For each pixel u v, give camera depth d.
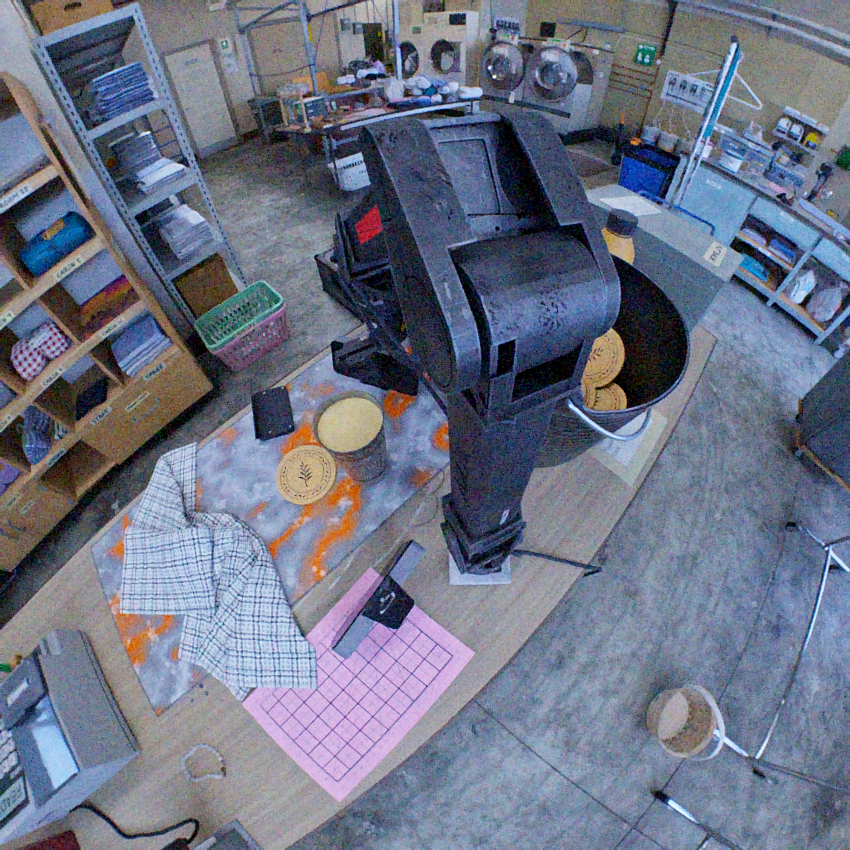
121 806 0.228
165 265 1.601
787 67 2.010
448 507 0.330
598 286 0.126
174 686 0.340
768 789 0.662
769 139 2.847
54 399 1.082
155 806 0.241
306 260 2.395
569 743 0.921
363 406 0.423
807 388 1.757
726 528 1.309
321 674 0.367
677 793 0.748
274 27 3.721
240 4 3.068
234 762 0.296
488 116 0.116
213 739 0.309
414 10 4.797
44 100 0.552
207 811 0.252
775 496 1.368
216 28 3.166
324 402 0.412
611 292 0.132
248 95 4.450
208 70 3.643
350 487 0.504
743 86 2.607
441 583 0.434
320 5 3.828
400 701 0.352
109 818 0.213
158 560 0.414
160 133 3.878
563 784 0.837
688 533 1.314
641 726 0.922
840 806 0.508
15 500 0.983
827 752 0.667
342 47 4.774
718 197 2.023
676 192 1.153
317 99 2.531
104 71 1.415
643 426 0.379
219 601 0.401
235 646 0.362
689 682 0.985
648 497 1.415
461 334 0.115
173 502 0.456
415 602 0.421
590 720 0.960
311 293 2.170
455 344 0.116
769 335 2.029
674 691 0.902
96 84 0.719
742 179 1.782
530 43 3.542
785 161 2.758
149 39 0.709
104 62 1.158
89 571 0.414
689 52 2.759
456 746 0.941
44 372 0.930
